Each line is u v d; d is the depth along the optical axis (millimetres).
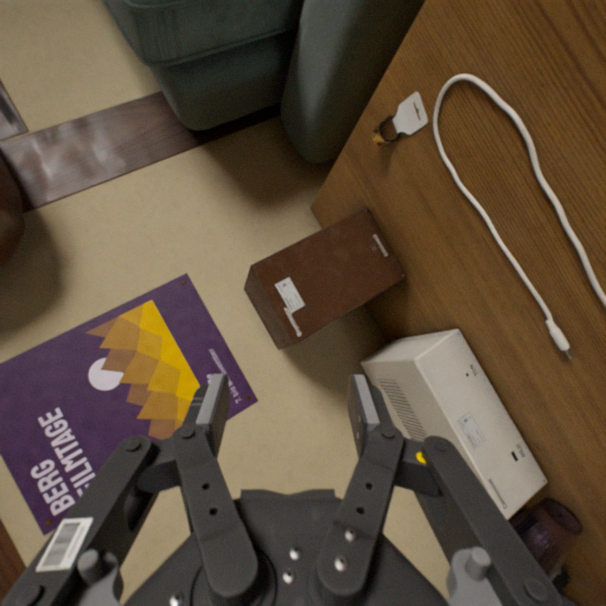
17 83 700
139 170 726
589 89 273
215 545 89
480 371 538
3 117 683
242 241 751
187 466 120
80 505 106
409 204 510
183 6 483
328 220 748
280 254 549
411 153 460
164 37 514
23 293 644
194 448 127
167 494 644
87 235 684
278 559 94
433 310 582
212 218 745
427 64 380
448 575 102
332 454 723
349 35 488
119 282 684
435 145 421
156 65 550
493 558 95
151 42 515
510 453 527
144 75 761
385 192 543
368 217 594
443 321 573
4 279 641
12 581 574
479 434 520
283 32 659
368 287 573
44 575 89
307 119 669
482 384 535
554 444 490
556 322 396
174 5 475
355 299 565
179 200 735
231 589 80
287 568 92
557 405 452
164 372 675
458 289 507
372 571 92
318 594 85
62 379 635
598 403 399
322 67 560
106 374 652
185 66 610
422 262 547
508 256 403
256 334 727
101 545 102
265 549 96
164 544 631
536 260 380
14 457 601
